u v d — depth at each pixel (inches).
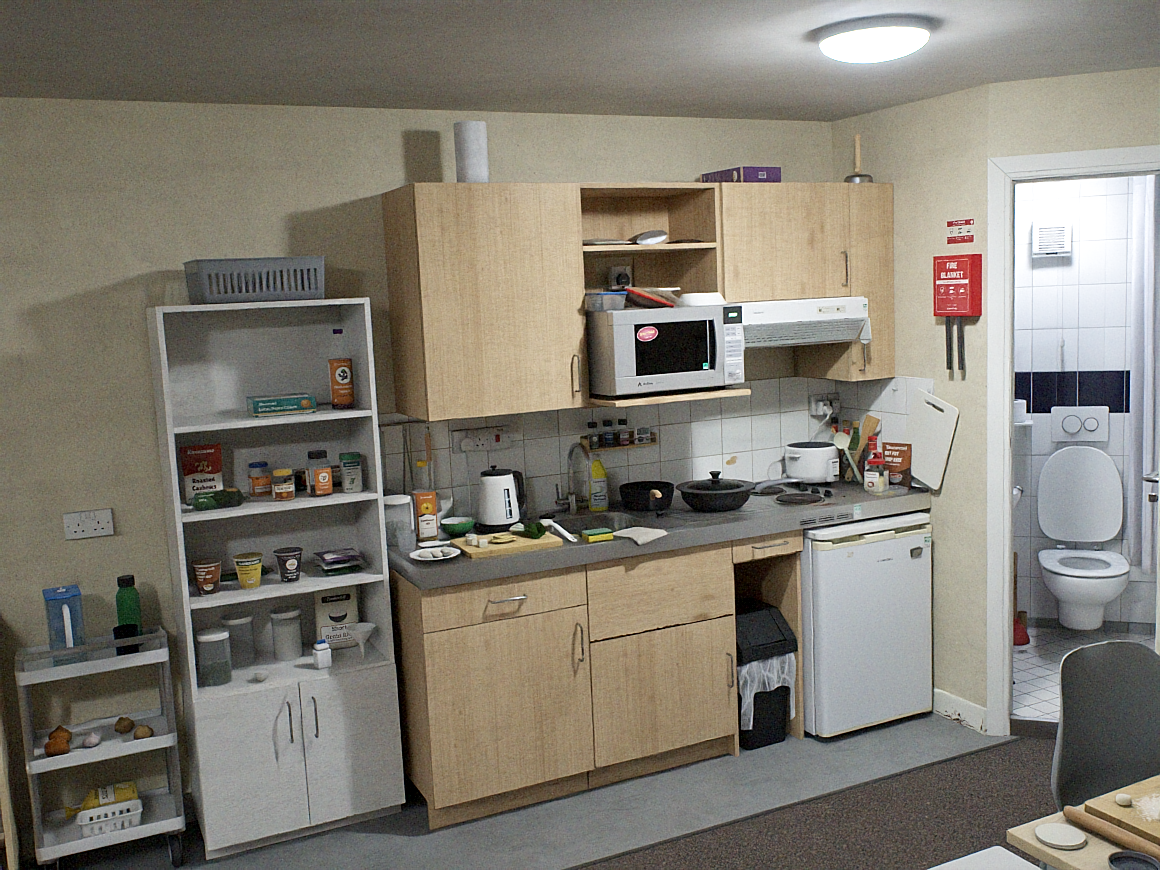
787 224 169.99
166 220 145.80
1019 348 205.57
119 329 144.59
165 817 142.58
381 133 156.97
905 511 174.97
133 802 141.48
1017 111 158.07
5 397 139.61
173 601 150.79
